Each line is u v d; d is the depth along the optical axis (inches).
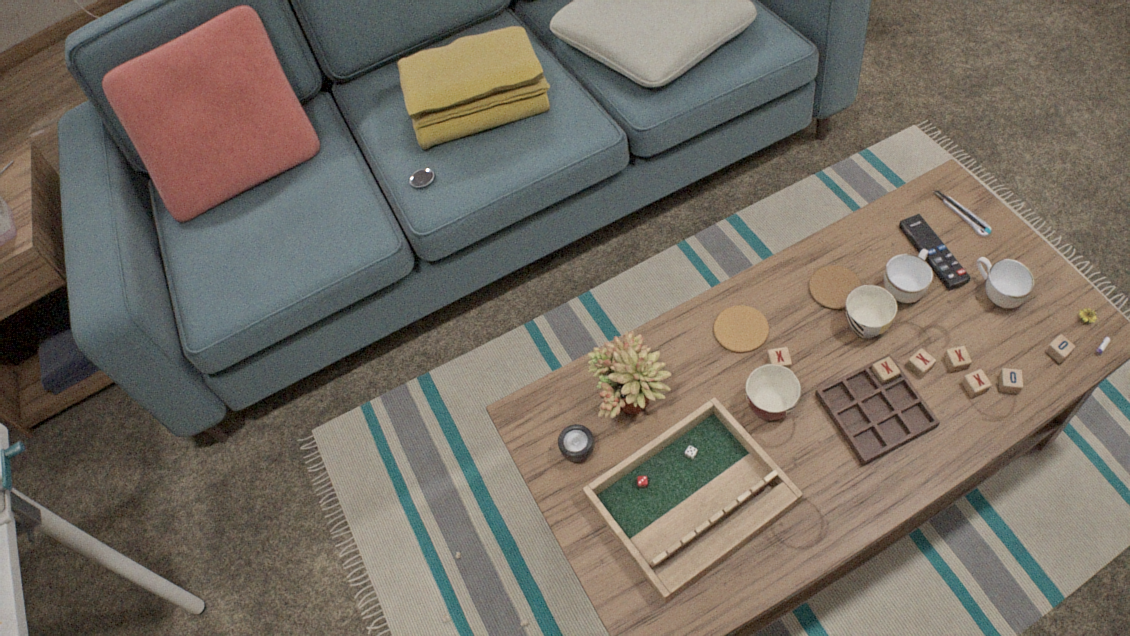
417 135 70.19
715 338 56.53
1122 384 66.20
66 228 65.69
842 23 72.29
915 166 84.54
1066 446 64.09
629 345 52.46
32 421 81.03
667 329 57.58
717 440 51.77
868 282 57.13
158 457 78.47
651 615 46.34
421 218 68.21
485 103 69.51
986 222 58.47
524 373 77.34
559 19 75.83
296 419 78.58
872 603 59.99
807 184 85.35
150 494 76.08
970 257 56.92
